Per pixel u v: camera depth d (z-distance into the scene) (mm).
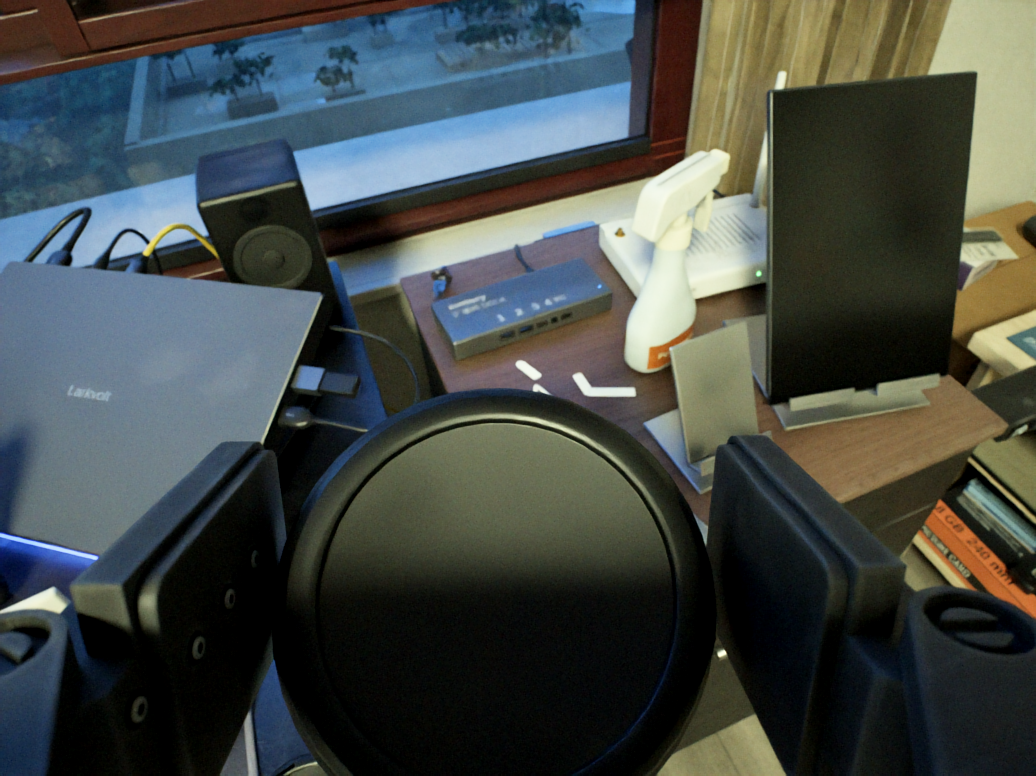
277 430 461
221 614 78
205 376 475
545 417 96
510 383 622
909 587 75
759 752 1015
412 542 89
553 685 83
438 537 90
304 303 495
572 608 87
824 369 551
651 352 600
